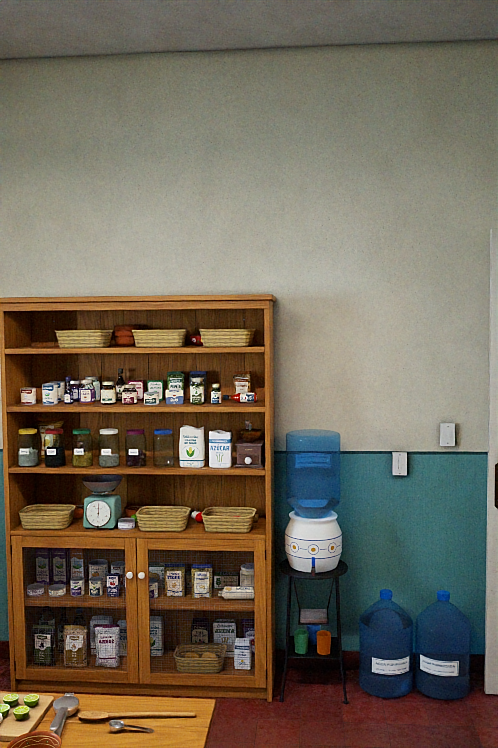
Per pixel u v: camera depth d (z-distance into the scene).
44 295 3.932
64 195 3.887
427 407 3.801
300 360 3.840
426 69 3.690
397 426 3.820
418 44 3.685
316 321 3.820
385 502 3.851
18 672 3.694
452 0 3.198
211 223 3.832
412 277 3.764
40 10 3.263
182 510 3.759
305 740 3.258
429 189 3.727
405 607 3.879
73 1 3.176
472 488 3.809
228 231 3.827
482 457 3.794
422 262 3.754
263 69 3.757
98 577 3.796
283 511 3.900
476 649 3.862
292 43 3.684
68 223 3.895
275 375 3.856
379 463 3.841
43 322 3.918
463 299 3.749
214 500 3.903
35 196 3.901
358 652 3.909
